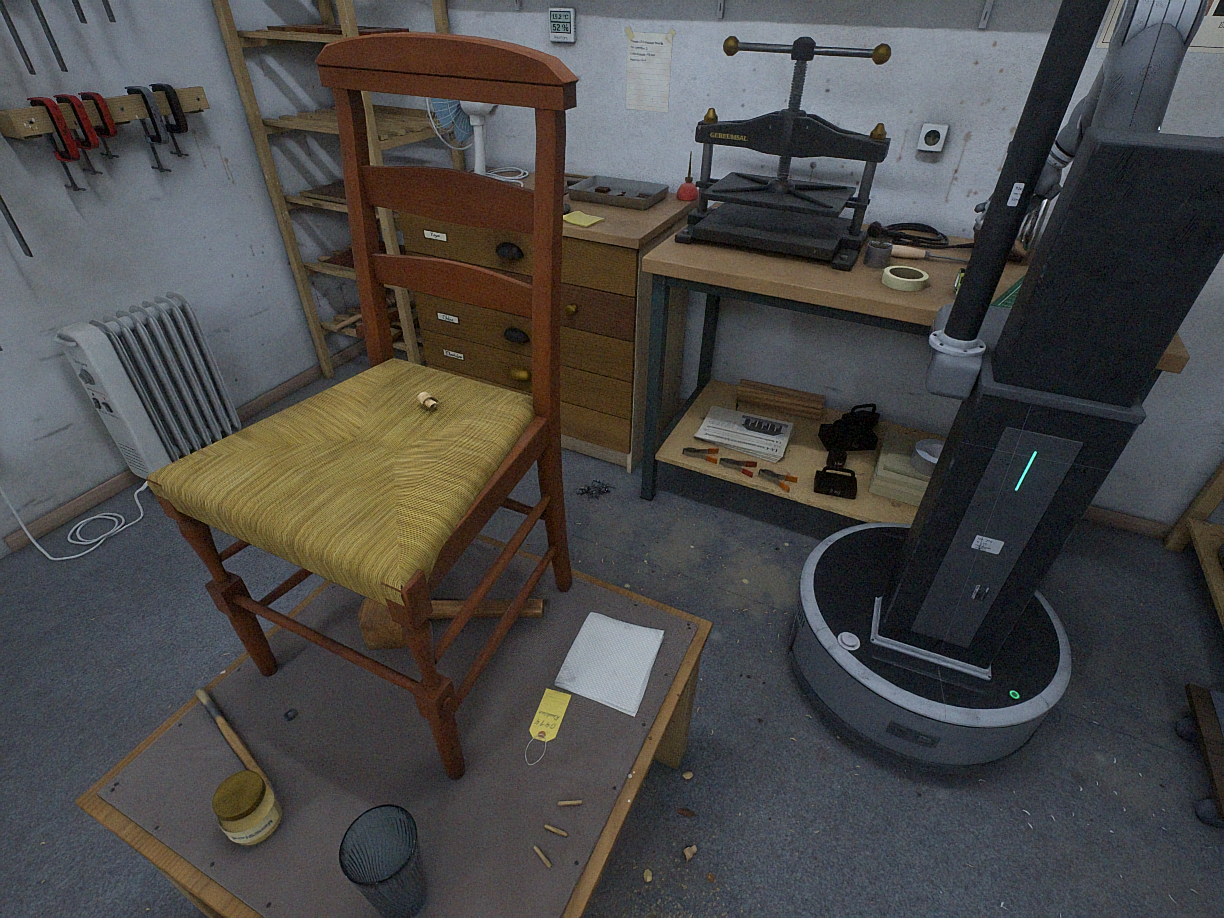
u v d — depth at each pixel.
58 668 1.630
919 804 1.391
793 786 1.419
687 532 2.067
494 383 2.336
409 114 2.343
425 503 0.781
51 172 1.782
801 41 1.497
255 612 0.959
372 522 0.752
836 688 1.426
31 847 1.297
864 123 1.820
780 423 2.190
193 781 0.955
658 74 1.990
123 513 2.099
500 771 0.974
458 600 1.182
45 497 1.992
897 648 1.394
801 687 1.618
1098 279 0.895
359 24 2.349
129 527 2.046
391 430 0.920
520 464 0.913
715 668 1.659
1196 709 1.457
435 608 1.165
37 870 1.264
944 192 1.825
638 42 1.966
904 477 1.876
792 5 1.746
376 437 0.910
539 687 1.091
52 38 1.597
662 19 1.903
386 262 0.989
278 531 0.752
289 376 2.690
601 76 2.070
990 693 1.317
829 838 1.333
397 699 1.069
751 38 1.830
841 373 2.256
